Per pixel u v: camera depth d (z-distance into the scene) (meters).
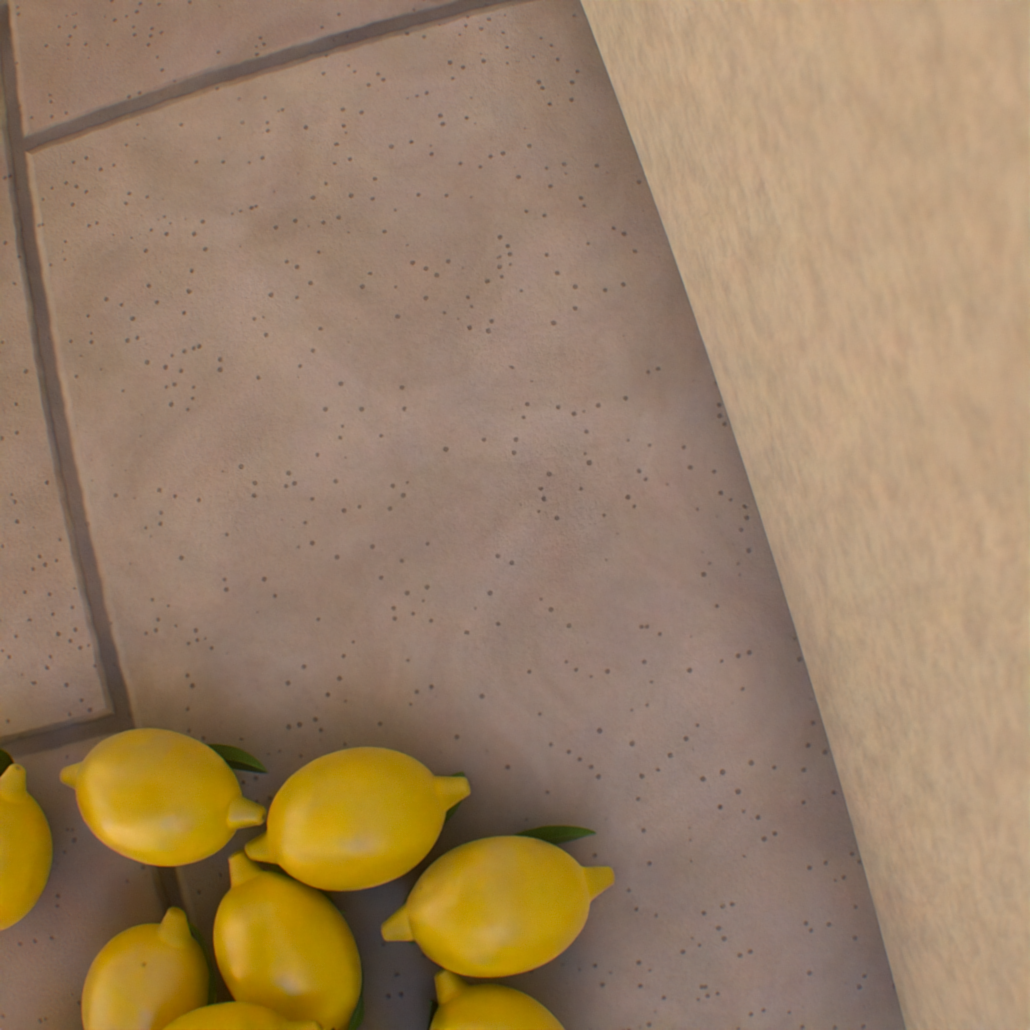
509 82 0.534
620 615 0.494
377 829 0.427
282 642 0.496
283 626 0.497
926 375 0.273
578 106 0.532
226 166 0.531
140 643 0.497
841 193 0.292
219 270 0.523
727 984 0.468
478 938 0.419
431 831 0.441
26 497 0.508
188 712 0.492
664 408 0.508
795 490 0.429
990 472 0.252
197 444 0.510
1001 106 0.196
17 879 0.435
